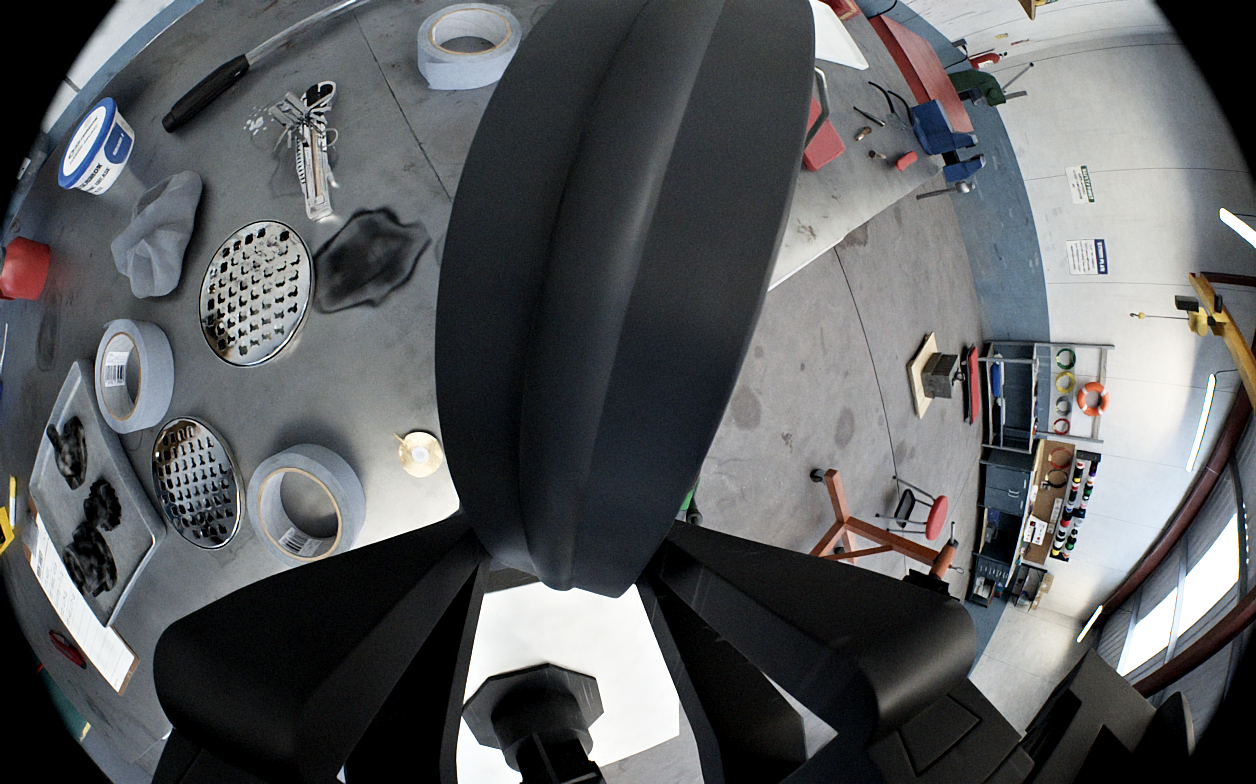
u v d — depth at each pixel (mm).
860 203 562
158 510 161
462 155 290
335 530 271
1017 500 3381
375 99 236
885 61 665
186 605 168
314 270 243
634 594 461
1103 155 982
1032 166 1826
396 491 298
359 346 273
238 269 195
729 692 52
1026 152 1791
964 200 2795
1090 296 1909
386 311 281
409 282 288
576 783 278
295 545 229
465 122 284
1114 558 2153
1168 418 1183
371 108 237
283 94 180
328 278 251
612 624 451
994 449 3789
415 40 235
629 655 469
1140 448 1668
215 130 146
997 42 942
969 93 1370
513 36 247
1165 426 1240
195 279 177
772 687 53
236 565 214
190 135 126
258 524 201
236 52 118
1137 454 1724
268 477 207
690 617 66
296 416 250
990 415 3539
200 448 195
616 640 457
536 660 408
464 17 227
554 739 339
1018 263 2609
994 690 3301
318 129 202
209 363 198
